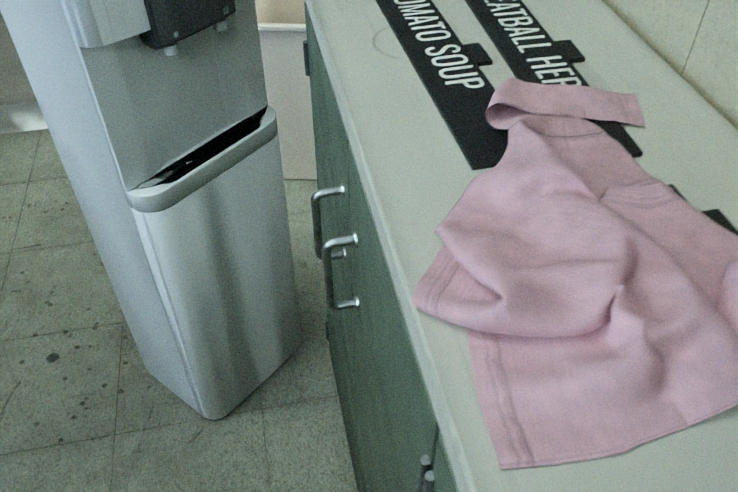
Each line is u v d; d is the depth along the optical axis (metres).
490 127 0.593
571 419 0.386
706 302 0.416
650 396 0.391
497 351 0.421
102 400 1.445
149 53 0.909
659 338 0.398
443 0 0.788
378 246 0.551
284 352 1.481
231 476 1.319
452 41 0.706
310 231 1.822
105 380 1.481
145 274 1.129
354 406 0.998
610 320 0.426
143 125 0.949
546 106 0.605
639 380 0.387
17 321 1.603
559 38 0.719
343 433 1.384
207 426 1.398
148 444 1.369
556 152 0.526
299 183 1.969
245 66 1.054
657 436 0.380
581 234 0.465
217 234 1.116
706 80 0.648
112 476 1.320
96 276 1.707
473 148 0.570
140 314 1.275
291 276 1.368
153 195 0.972
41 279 1.701
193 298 1.143
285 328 1.439
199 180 1.025
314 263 1.735
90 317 1.610
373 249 0.581
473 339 0.429
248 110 1.105
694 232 0.483
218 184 1.063
